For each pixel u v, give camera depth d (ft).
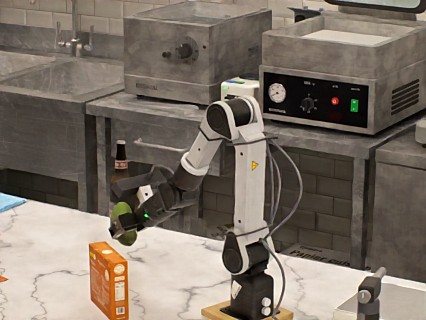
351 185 15.607
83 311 8.488
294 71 13.324
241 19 14.577
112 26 16.985
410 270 12.815
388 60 13.065
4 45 18.037
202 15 15.640
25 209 10.596
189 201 8.603
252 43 14.880
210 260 9.442
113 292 8.255
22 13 17.786
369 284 7.557
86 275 9.134
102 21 17.055
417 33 13.640
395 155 12.592
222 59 14.352
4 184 18.780
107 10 16.965
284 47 13.317
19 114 15.296
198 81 14.249
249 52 14.848
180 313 8.465
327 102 13.191
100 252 8.393
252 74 14.255
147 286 8.935
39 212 10.521
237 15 15.370
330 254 15.554
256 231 8.172
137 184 8.868
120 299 8.291
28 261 9.402
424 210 12.564
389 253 12.900
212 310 8.393
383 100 13.106
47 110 15.038
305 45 13.176
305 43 13.170
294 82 13.346
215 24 14.123
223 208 16.733
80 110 14.635
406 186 12.610
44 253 9.571
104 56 17.098
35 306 8.563
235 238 8.114
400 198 12.679
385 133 13.277
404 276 12.869
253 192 8.078
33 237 9.919
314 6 15.273
